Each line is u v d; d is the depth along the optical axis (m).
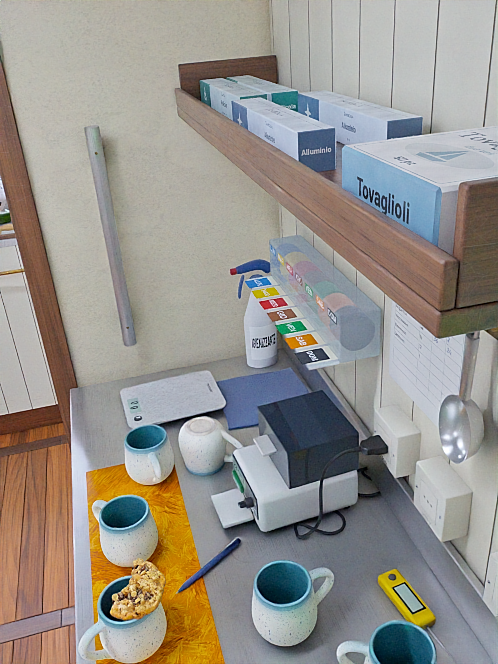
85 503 1.166
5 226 2.559
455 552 0.907
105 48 1.256
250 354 1.539
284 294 1.287
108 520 1.039
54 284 1.440
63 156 1.325
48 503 2.487
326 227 0.568
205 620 0.925
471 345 0.710
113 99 1.302
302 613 0.845
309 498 1.056
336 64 1.025
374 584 0.963
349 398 1.258
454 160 0.498
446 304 0.396
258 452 1.129
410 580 0.965
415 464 0.992
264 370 1.541
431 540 0.958
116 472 1.236
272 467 1.091
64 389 1.551
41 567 2.200
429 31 0.747
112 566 1.027
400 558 1.004
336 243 0.551
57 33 1.223
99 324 1.512
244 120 0.919
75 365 1.543
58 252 1.411
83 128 1.311
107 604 0.885
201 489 1.178
